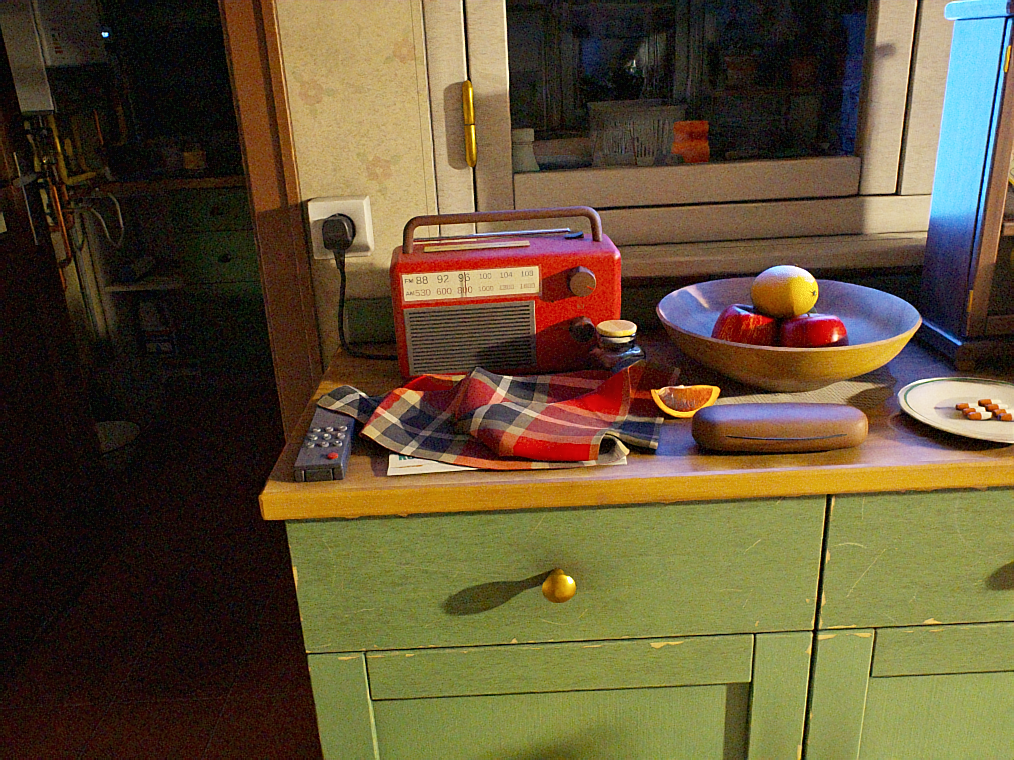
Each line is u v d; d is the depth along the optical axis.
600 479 0.758
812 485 0.760
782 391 0.915
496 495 0.760
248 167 1.069
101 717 1.775
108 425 2.989
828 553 0.803
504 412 0.832
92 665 1.929
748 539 0.797
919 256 1.086
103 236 3.315
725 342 0.850
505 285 0.944
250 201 1.095
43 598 2.037
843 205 1.137
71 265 3.105
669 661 0.846
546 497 0.761
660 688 0.867
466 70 1.074
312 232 1.068
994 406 0.832
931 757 0.904
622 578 0.810
